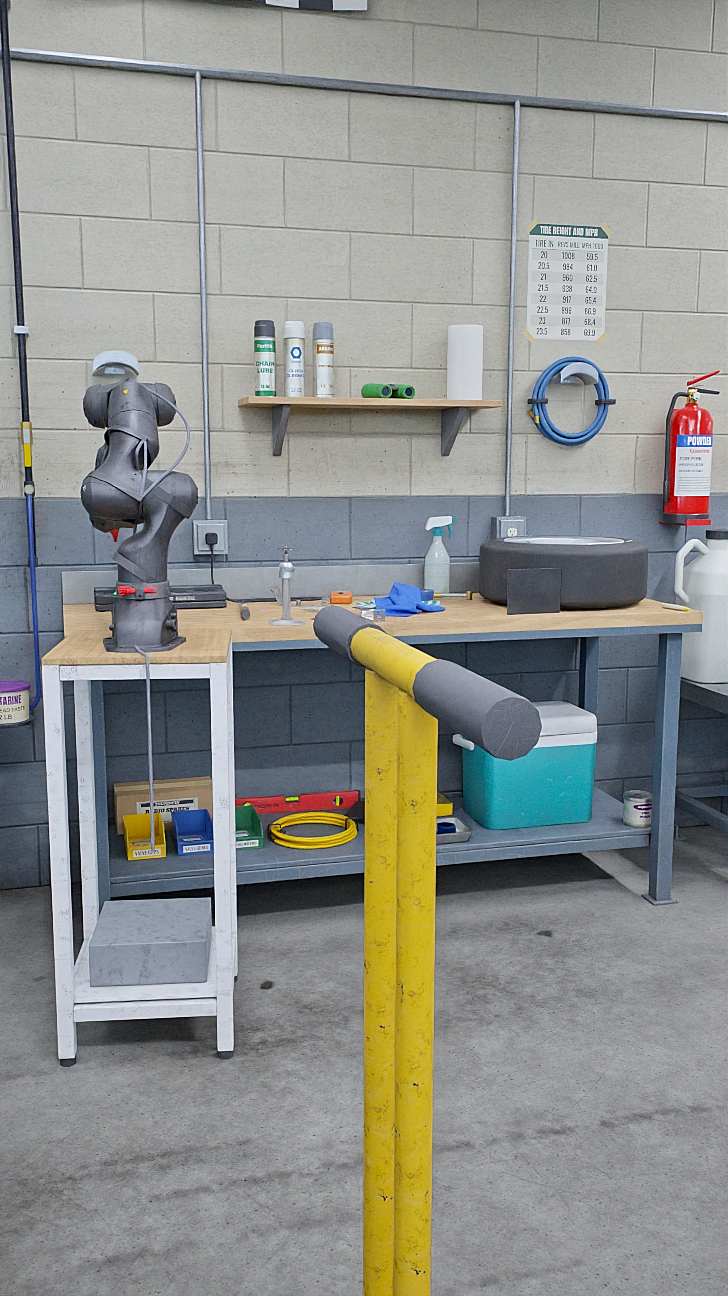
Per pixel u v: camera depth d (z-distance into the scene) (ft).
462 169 11.699
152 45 10.756
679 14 12.041
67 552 11.273
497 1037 8.649
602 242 12.212
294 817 11.382
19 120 10.561
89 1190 6.854
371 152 11.434
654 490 12.839
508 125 11.752
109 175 10.832
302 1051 8.441
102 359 10.777
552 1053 8.420
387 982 2.697
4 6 10.154
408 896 2.398
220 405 11.435
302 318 11.512
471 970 9.785
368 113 11.367
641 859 12.540
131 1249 6.346
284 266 11.385
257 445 11.595
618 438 12.624
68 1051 8.213
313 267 11.461
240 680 11.936
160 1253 6.313
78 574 11.232
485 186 11.789
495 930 10.622
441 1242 6.397
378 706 2.587
